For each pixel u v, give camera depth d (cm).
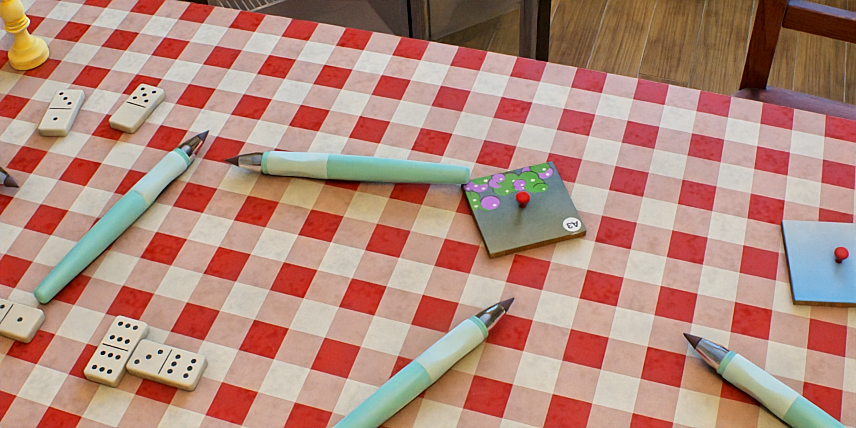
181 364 63.4
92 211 73.5
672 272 67.6
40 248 71.3
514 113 78.4
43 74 84.2
